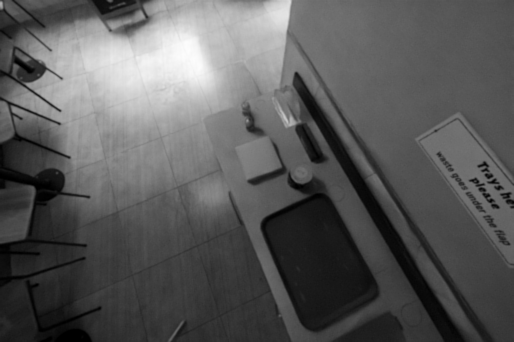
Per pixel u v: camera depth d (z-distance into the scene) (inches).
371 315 28.54
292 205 32.04
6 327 44.65
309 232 31.51
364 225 32.09
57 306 61.34
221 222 68.11
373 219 31.94
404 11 16.84
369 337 27.61
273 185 34.10
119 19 95.54
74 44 91.31
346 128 30.88
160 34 92.61
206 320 59.96
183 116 80.07
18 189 53.71
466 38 13.88
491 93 13.81
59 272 64.07
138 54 89.33
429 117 18.40
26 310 45.57
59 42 91.74
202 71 86.35
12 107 81.94
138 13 96.57
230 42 90.88
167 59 88.39
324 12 25.49
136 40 91.68
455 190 18.54
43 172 73.40
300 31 32.05
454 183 18.37
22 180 63.78
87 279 63.42
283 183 34.18
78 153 75.86
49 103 77.04
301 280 29.58
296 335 27.93
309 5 27.60
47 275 63.85
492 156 14.92
